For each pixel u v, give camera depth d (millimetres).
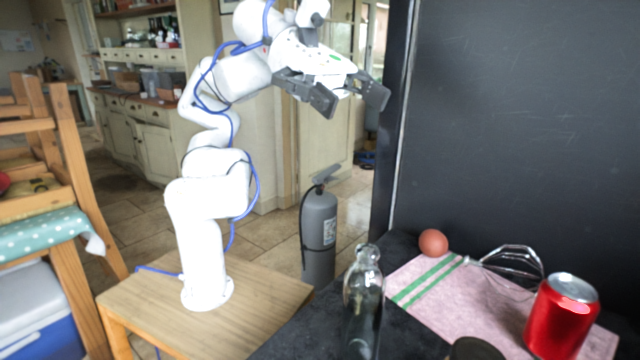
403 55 685
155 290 780
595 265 570
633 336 492
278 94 2389
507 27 552
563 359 423
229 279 807
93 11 3552
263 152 2507
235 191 649
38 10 5855
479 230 688
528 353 457
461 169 675
